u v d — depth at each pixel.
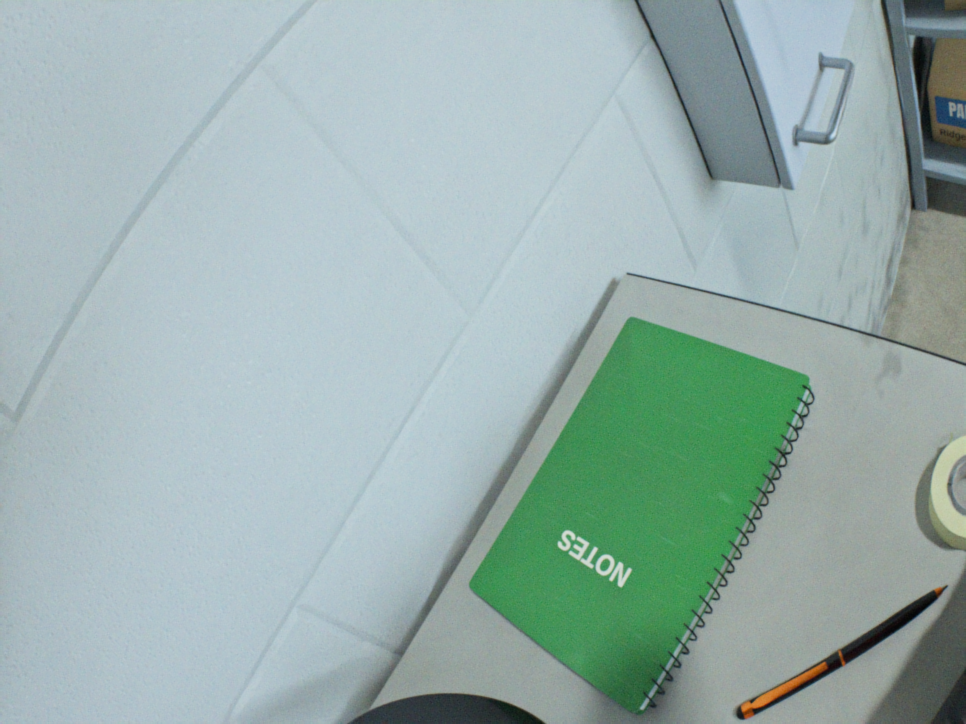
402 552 0.427
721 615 0.331
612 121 0.479
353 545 0.398
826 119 0.800
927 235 1.296
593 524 0.396
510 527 0.429
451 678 0.403
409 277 0.384
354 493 0.390
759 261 0.705
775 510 0.344
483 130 0.397
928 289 1.235
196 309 0.300
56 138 0.230
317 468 0.368
